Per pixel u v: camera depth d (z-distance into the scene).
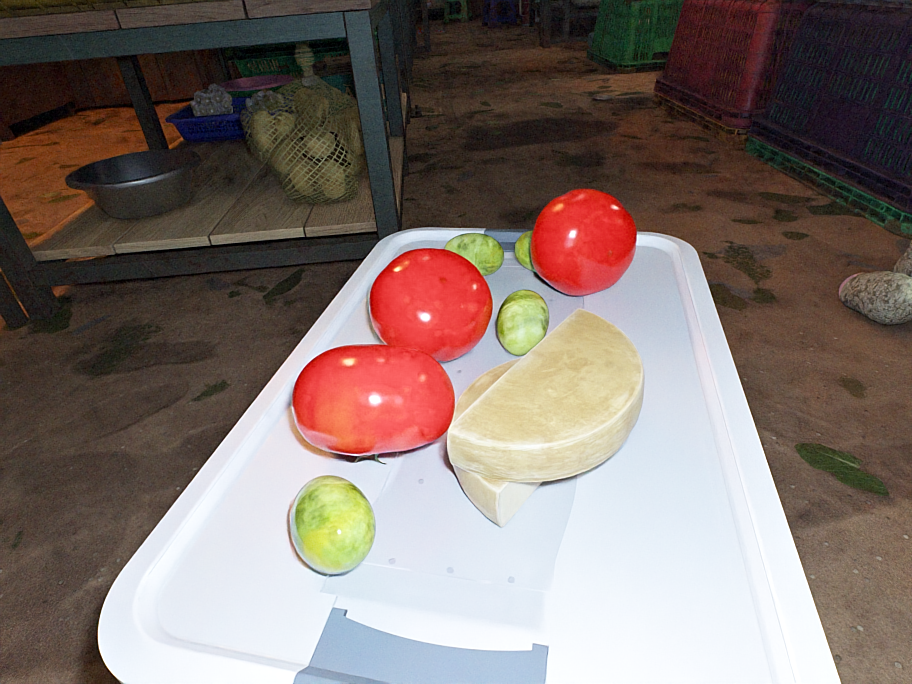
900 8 1.132
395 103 1.527
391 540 0.289
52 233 1.100
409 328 0.374
